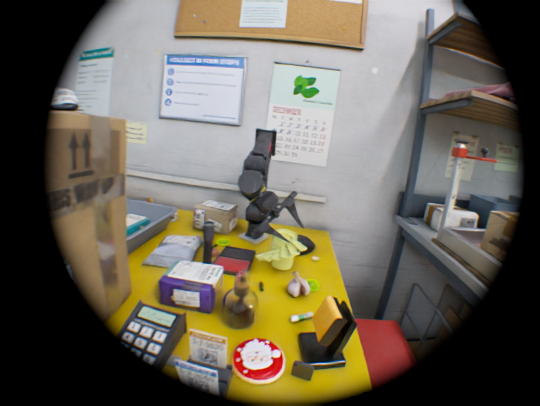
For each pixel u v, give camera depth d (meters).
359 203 0.976
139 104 1.004
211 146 0.999
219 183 1.000
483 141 0.896
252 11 0.902
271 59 0.933
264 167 0.605
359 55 0.902
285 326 0.430
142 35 0.963
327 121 0.942
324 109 0.937
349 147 0.951
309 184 0.984
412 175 0.875
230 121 0.972
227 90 0.957
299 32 0.899
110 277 0.364
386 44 0.886
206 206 0.840
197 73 0.958
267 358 0.337
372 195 0.967
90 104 1.025
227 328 0.406
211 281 0.451
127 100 1.007
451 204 0.627
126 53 0.979
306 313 0.461
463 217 0.738
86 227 0.306
